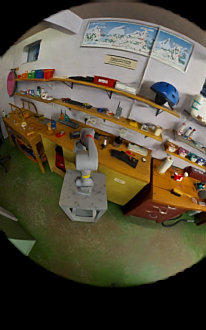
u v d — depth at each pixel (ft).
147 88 2.839
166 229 3.859
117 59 2.527
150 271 1.838
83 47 2.442
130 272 1.846
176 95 2.115
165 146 3.579
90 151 1.053
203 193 2.443
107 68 2.788
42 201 3.570
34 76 3.014
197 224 3.923
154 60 2.256
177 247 2.858
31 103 4.283
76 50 2.541
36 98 3.519
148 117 3.365
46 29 1.836
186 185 3.242
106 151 3.474
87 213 3.346
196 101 2.214
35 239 1.941
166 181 3.212
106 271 1.814
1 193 2.556
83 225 3.430
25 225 2.245
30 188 3.754
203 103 2.406
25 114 4.287
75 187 2.128
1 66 2.265
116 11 1.174
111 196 4.151
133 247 2.976
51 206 3.587
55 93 3.807
